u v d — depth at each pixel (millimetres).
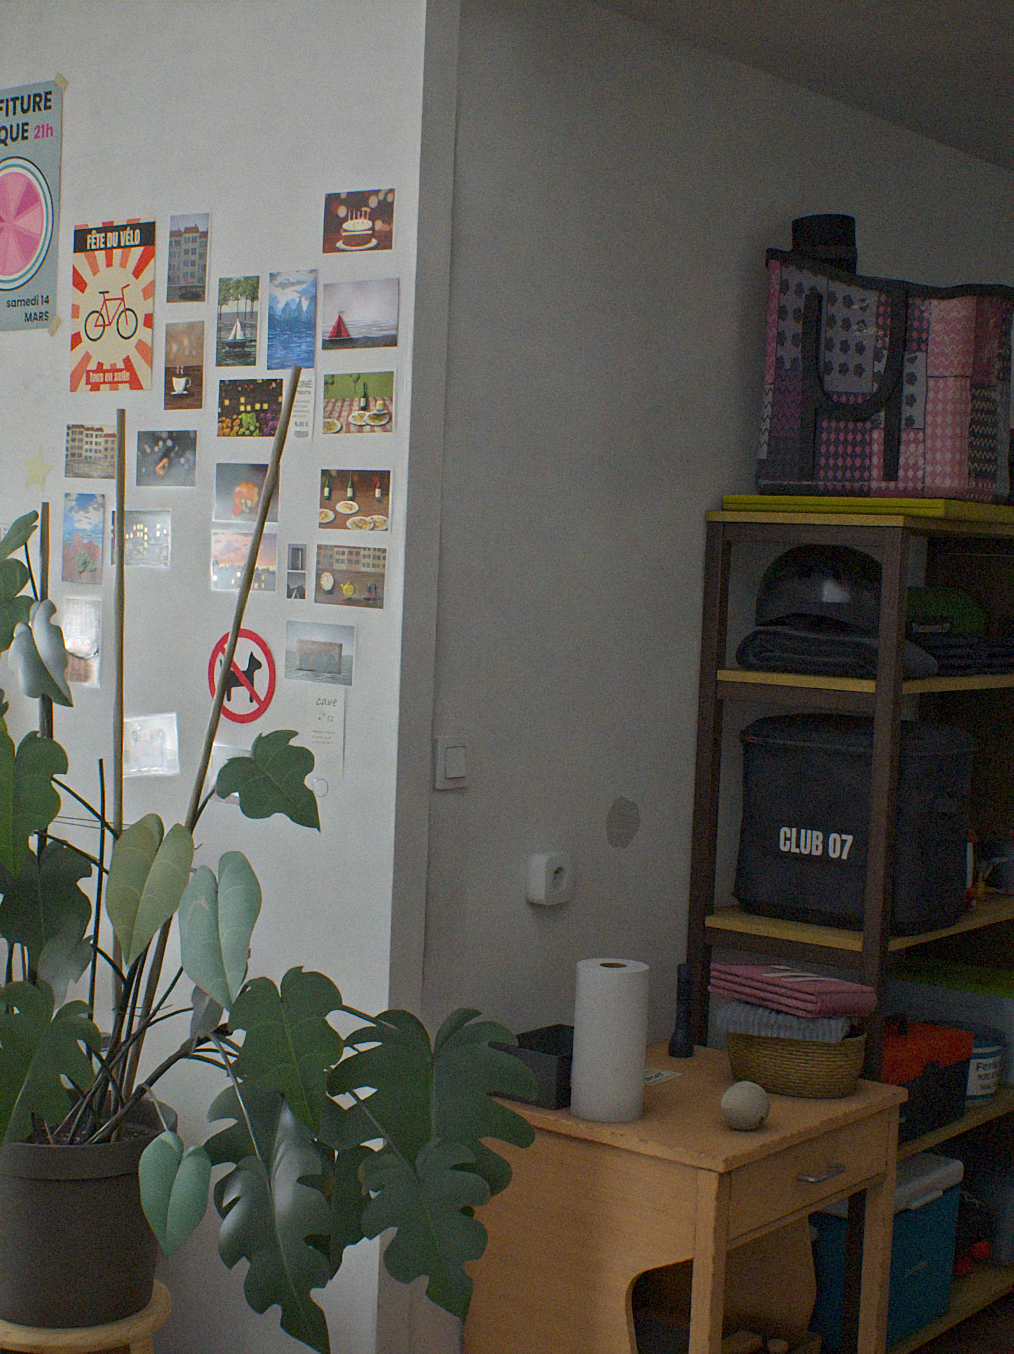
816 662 3657
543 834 3411
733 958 3911
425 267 3065
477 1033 2446
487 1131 2404
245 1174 2366
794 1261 3552
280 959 3252
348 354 3138
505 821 3329
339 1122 2418
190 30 3331
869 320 3586
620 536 3526
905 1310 3741
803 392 3659
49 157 3544
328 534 3171
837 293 3624
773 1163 3131
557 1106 3225
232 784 2705
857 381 3601
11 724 3639
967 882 3888
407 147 3058
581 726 3474
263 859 3270
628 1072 3168
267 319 3240
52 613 2800
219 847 3329
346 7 3126
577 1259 3174
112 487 3466
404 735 3101
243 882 2493
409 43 3052
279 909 3251
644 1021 3188
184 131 3344
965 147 4381
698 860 3747
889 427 3558
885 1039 3791
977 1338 4014
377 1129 2409
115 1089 2758
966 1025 4070
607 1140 3120
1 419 3638
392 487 3088
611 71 3415
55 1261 2811
